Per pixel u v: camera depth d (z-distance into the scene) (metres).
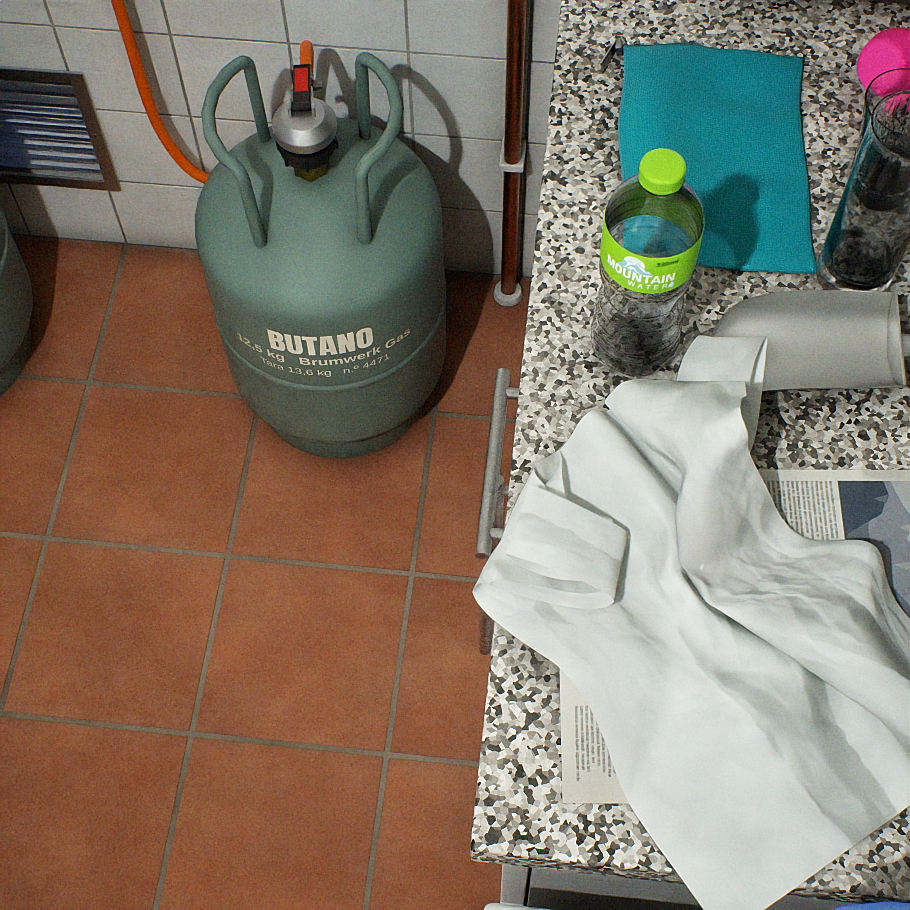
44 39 1.898
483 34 1.805
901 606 0.994
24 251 2.265
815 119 1.200
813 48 1.237
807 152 1.184
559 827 0.927
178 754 1.881
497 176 2.033
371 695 1.915
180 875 1.808
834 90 1.215
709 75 1.218
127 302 2.217
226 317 1.824
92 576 2.001
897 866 0.912
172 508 2.049
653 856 0.917
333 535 2.026
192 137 2.034
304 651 1.945
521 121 1.880
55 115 2.042
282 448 2.093
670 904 1.038
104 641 1.956
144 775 1.868
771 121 1.191
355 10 1.794
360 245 1.721
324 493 2.057
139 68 1.862
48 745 1.889
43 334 2.191
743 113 1.194
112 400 2.135
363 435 1.983
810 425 1.063
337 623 1.964
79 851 1.823
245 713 1.906
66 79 1.955
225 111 1.979
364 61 1.673
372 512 2.042
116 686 1.926
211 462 2.084
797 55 1.234
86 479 2.073
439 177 2.049
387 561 2.006
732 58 1.228
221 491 2.061
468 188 2.063
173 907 1.789
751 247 1.135
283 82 1.918
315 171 1.706
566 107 1.210
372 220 1.728
